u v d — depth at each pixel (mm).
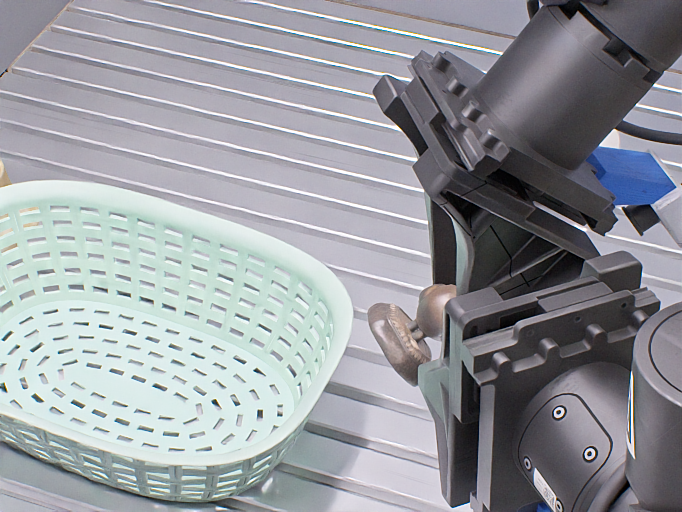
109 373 820
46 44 1111
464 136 479
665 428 340
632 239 945
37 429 700
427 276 906
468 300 446
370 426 799
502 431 447
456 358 448
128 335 847
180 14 1157
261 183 979
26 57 1095
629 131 563
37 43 1112
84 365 825
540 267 545
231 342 844
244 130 1028
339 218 950
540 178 490
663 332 357
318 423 800
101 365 826
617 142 967
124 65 1092
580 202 505
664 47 475
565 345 445
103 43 1116
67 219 846
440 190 474
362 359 856
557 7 485
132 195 831
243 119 1040
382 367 837
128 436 782
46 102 1048
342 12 1171
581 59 477
